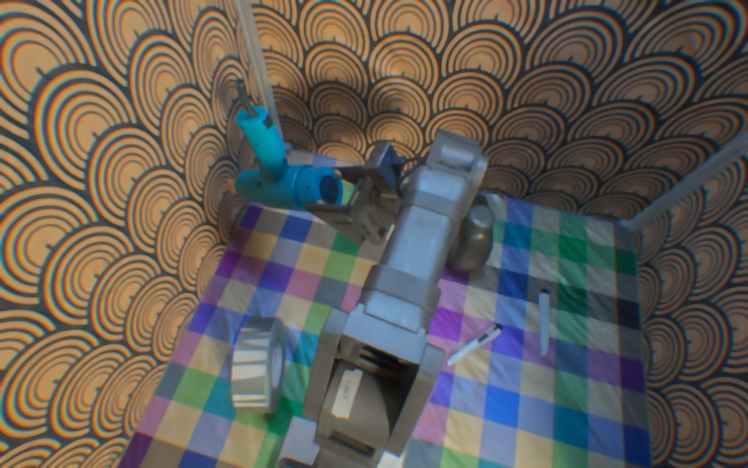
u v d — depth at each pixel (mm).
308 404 299
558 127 670
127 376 582
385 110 745
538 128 683
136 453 617
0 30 310
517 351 705
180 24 507
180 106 547
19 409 413
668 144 639
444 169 369
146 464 610
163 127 524
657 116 602
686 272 654
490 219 656
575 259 798
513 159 765
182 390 663
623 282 775
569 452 628
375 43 626
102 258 475
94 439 543
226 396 660
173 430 634
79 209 425
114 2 404
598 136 663
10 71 324
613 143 667
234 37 637
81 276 450
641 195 754
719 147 618
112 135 444
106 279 490
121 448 612
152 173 525
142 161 501
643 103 589
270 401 575
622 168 709
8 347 383
